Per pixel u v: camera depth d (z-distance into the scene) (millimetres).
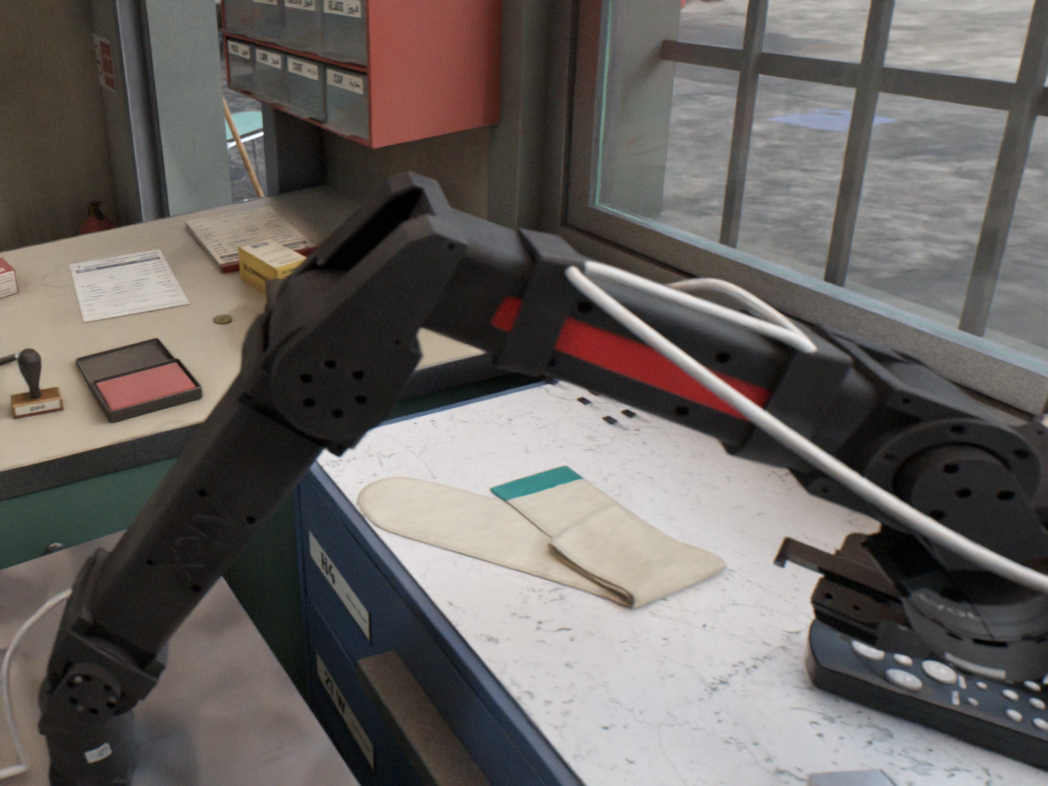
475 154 1085
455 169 1134
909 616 437
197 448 470
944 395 361
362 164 1378
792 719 528
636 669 574
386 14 951
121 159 3148
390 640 717
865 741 509
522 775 555
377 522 736
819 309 727
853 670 529
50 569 756
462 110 1007
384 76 974
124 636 504
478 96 1005
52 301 1225
